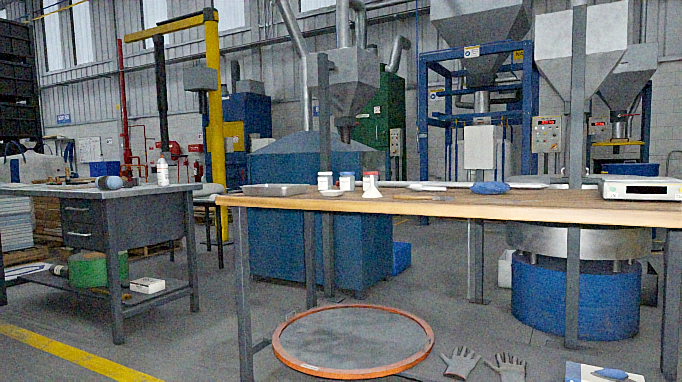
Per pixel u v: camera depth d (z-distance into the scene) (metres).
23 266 3.987
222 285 3.456
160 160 2.585
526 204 1.256
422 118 5.999
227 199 1.771
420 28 7.851
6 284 3.105
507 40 5.462
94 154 13.401
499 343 1.850
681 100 6.064
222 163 5.145
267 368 2.070
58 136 13.785
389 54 8.201
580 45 2.032
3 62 7.110
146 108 11.968
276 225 3.354
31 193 2.593
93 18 12.822
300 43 3.309
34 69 7.519
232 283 3.505
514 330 2.443
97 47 12.842
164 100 5.553
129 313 2.428
